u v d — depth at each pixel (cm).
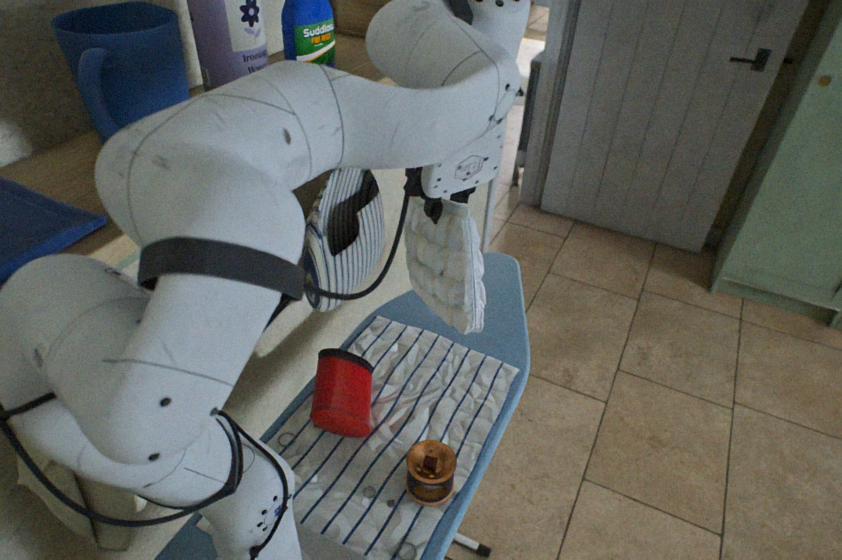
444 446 92.1
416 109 41.4
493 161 68.2
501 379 113.0
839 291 249.7
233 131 35.8
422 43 46.6
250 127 36.4
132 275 80.3
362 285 151.7
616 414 219.1
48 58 60.8
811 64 221.8
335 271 112.0
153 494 46.9
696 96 262.5
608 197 309.5
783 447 209.9
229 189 30.6
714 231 306.5
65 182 57.8
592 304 269.7
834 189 229.3
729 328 260.0
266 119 37.1
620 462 202.4
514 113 446.0
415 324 124.6
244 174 31.5
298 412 104.7
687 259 301.3
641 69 266.6
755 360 244.6
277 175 38.5
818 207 235.5
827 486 197.8
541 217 328.1
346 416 96.7
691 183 285.5
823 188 230.8
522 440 208.3
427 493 91.3
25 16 57.6
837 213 233.6
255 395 120.2
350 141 41.8
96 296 35.5
